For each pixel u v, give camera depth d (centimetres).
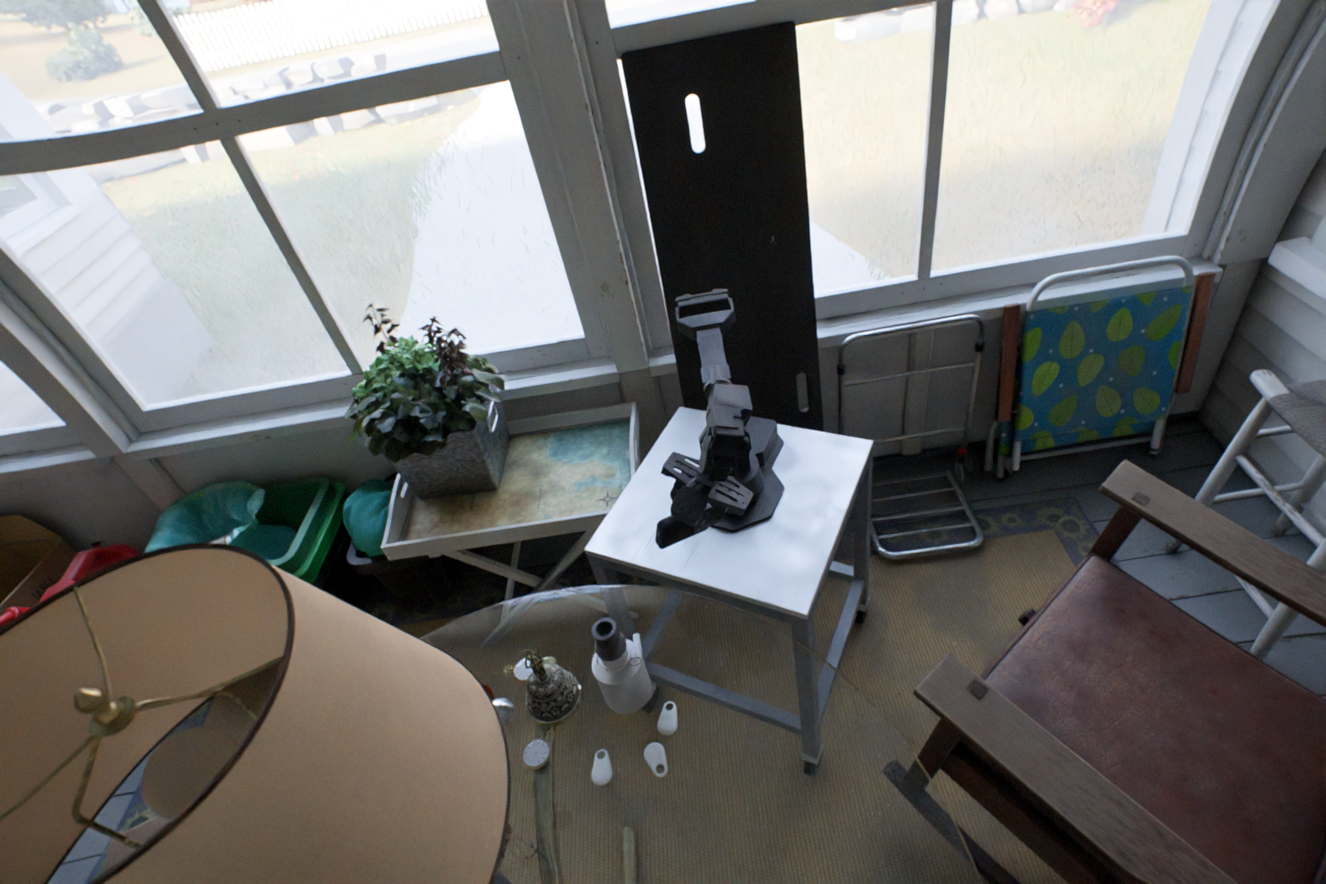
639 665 108.0
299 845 41.8
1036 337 199.5
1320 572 125.8
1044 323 197.5
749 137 164.5
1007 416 212.9
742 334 188.1
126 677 59.7
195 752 48.5
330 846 43.2
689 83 158.7
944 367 205.0
